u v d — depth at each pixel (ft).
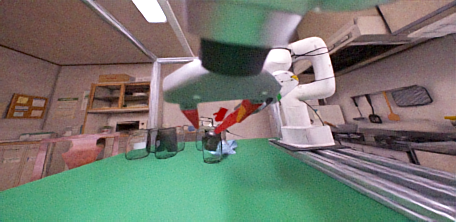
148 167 1.120
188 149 1.778
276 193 0.639
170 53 5.895
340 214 0.484
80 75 6.359
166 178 0.877
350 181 0.662
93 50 5.364
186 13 0.227
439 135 2.290
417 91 2.471
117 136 3.797
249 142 2.077
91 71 6.431
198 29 0.221
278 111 2.522
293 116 1.406
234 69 0.288
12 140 4.471
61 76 6.318
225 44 0.245
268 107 6.199
